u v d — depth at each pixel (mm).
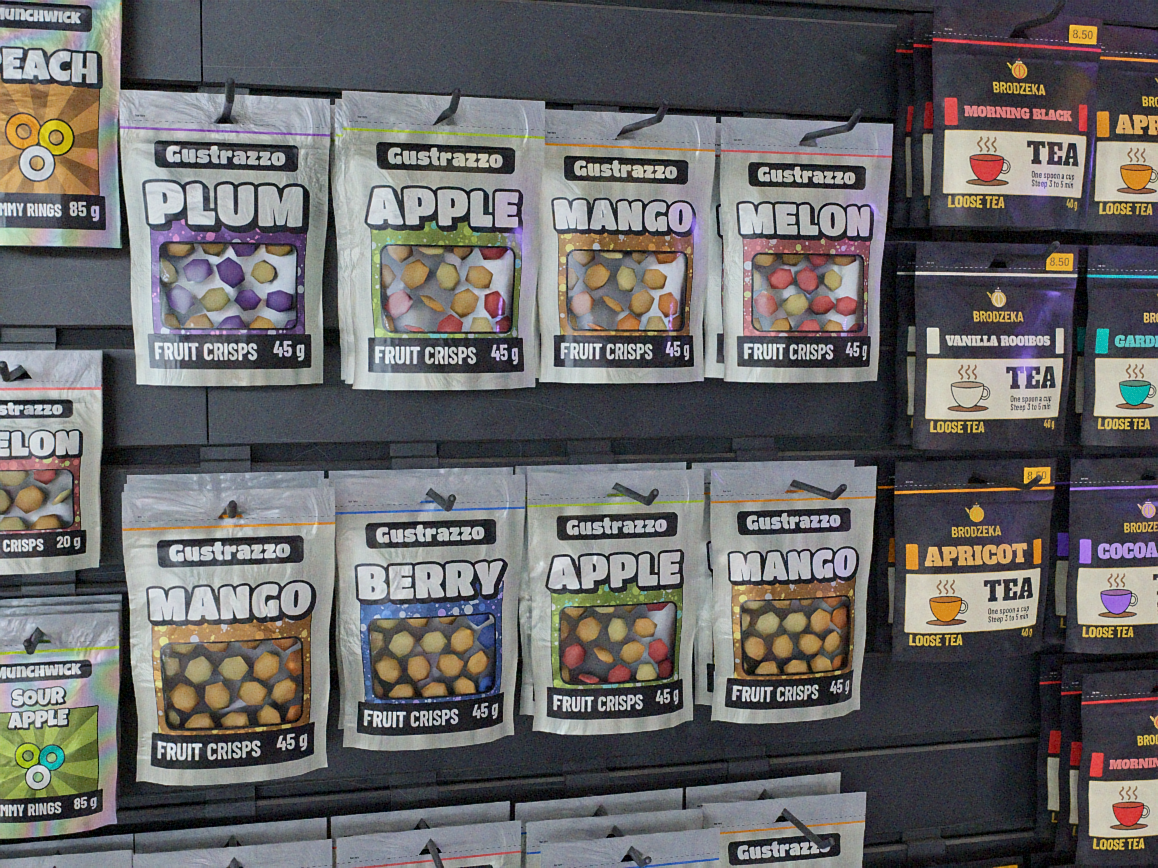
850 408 1025
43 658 829
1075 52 956
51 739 827
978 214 938
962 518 1001
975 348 973
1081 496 1019
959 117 933
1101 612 1026
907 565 995
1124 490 1028
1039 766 1073
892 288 1023
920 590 994
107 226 828
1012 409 981
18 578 904
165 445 903
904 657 1000
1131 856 1027
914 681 1064
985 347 975
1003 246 978
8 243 810
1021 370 982
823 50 989
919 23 951
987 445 979
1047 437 997
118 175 854
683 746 1020
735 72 974
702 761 1043
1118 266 1004
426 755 971
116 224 831
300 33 896
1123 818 1024
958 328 971
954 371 970
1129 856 1027
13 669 825
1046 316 991
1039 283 990
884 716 1061
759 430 1009
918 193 965
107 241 830
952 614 997
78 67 815
